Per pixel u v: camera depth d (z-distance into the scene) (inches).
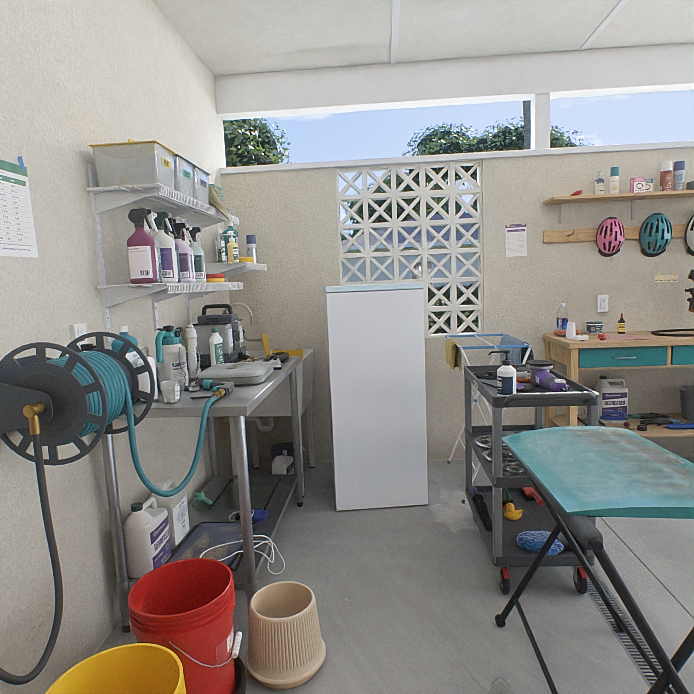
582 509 46.05
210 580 65.36
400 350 112.08
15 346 59.60
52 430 52.34
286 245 141.29
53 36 68.35
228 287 104.05
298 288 142.64
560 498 48.77
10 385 51.08
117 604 79.89
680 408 139.82
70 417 52.01
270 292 143.33
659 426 127.89
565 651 69.96
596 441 62.18
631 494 47.26
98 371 55.59
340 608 81.48
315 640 67.25
